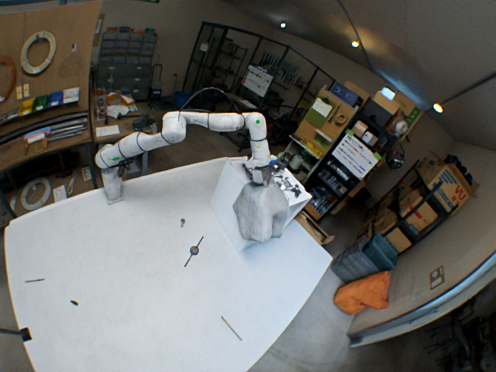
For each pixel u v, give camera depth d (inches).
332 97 63.80
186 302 26.66
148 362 16.09
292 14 92.80
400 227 86.09
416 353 52.90
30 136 26.92
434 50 30.45
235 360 21.82
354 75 140.79
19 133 24.34
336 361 49.81
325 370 45.90
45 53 19.38
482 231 27.95
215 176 53.70
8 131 19.69
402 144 130.48
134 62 106.46
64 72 31.38
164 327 21.85
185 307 25.93
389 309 52.84
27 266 12.61
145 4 78.21
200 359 20.07
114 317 18.84
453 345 52.68
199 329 24.02
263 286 34.85
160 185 42.60
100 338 14.76
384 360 50.71
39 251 16.57
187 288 28.60
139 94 127.13
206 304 27.85
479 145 48.80
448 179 53.03
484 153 42.53
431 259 51.83
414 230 69.36
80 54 32.16
